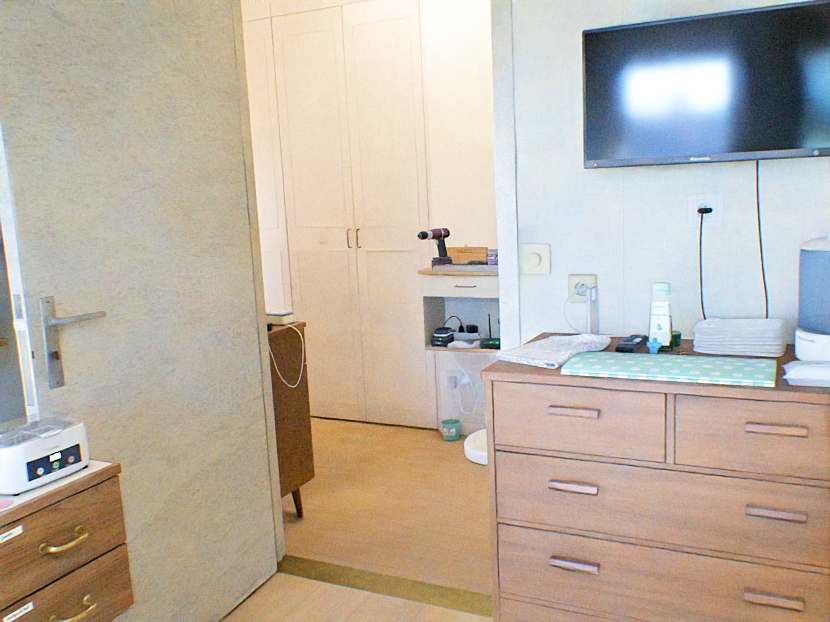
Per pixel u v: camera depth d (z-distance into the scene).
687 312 2.018
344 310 4.381
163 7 2.168
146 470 2.141
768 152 1.770
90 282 1.944
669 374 1.616
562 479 1.742
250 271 2.575
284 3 4.221
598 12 1.991
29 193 1.774
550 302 2.175
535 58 2.080
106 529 1.680
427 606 2.501
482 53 3.784
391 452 3.947
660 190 1.997
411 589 2.603
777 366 1.684
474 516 3.151
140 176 2.098
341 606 2.526
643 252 2.041
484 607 2.472
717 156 1.818
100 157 1.967
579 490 1.704
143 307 2.118
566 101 2.063
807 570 1.552
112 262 2.011
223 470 2.461
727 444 1.573
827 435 1.488
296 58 4.245
